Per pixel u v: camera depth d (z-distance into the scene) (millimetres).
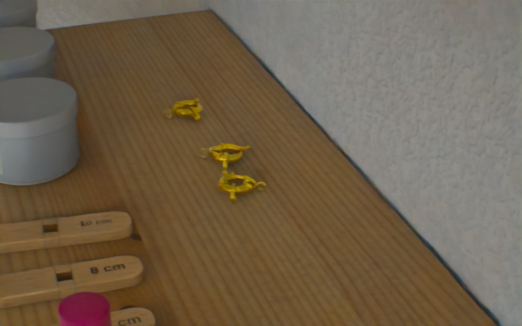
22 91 605
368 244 537
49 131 576
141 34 828
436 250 534
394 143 565
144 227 551
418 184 543
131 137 652
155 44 807
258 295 494
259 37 775
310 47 670
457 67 479
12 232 531
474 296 499
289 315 479
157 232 547
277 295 494
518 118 433
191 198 581
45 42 678
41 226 538
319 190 591
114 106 697
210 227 552
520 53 423
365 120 600
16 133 568
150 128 665
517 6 419
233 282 504
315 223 557
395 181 572
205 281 505
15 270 510
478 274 492
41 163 585
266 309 483
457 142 492
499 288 473
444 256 526
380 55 564
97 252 527
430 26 499
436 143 514
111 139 650
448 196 511
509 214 454
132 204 574
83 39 817
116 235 537
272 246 535
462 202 497
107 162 620
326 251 531
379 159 589
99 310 366
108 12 1182
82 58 779
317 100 674
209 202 577
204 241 539
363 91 596
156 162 621
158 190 589
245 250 531
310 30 665
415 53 521
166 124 671
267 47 760
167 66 764
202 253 528
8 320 471
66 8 1160
